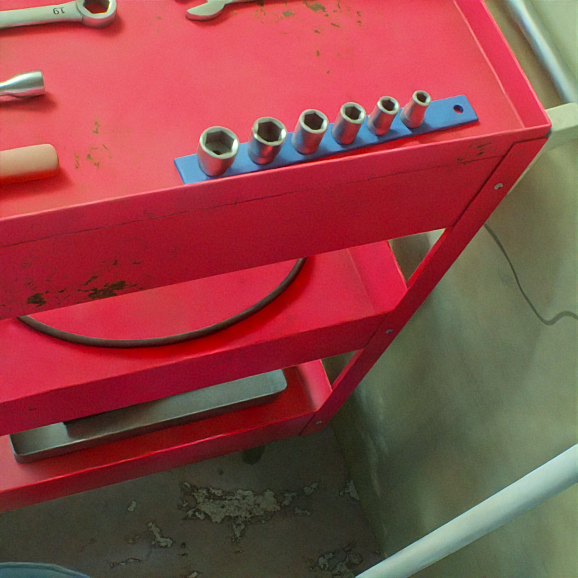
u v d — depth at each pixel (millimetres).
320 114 728
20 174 672
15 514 1315
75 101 725
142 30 771
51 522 1321
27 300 742
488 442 1080
